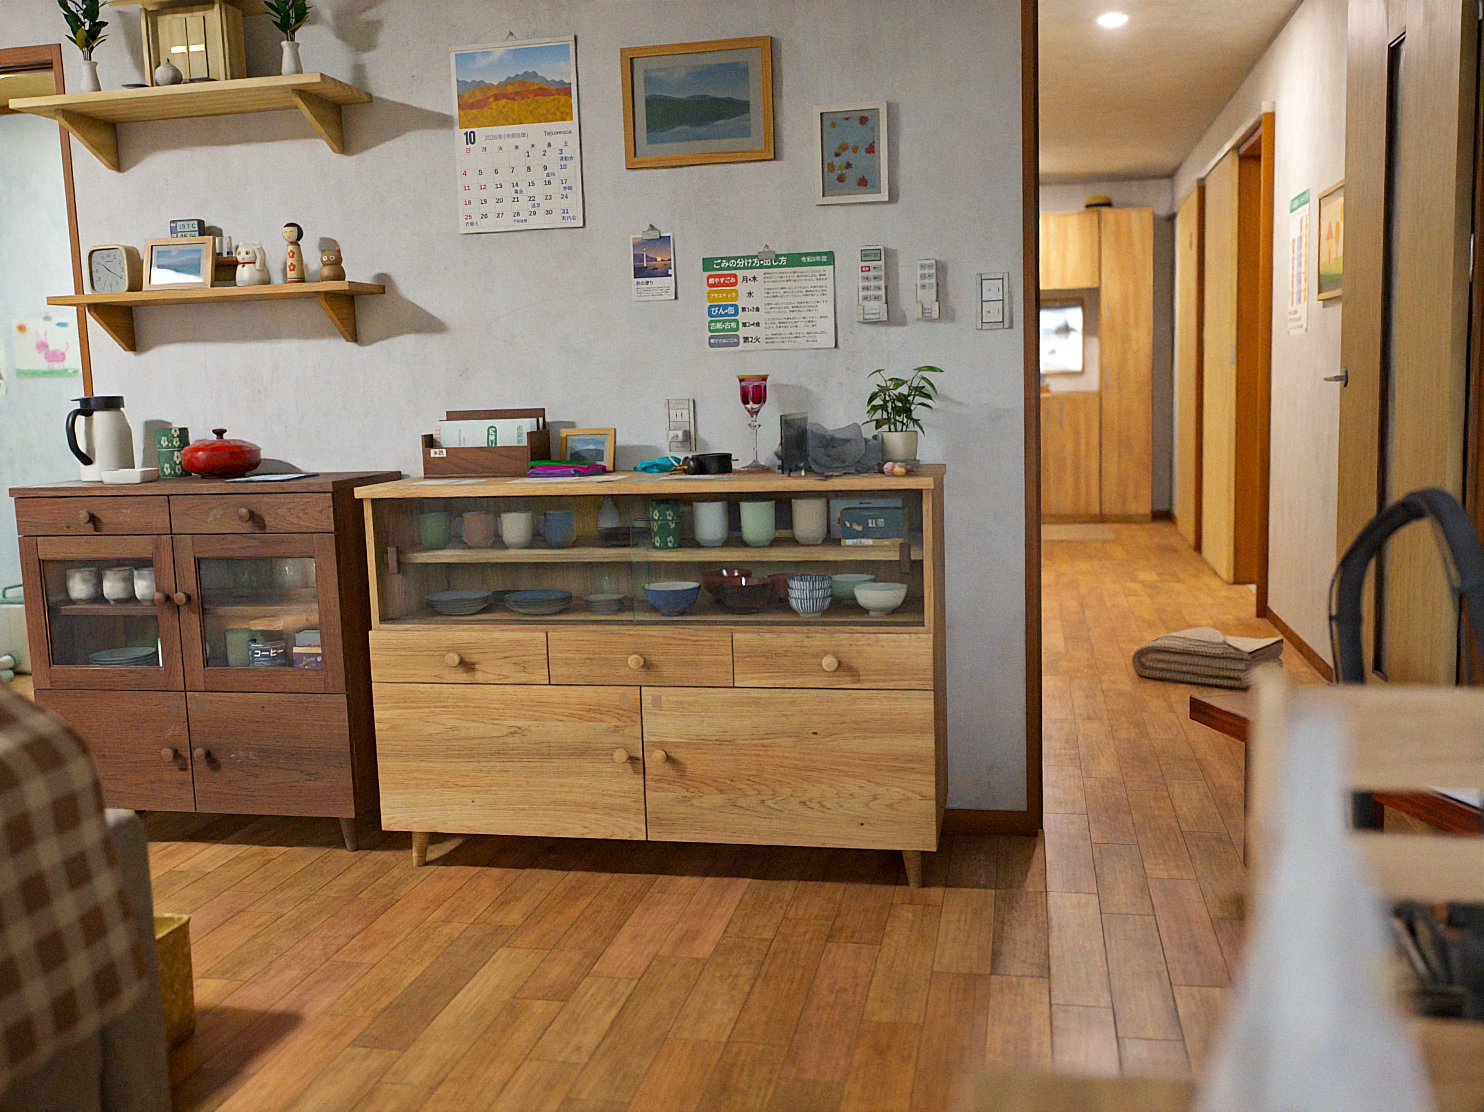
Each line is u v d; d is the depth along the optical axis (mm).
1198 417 7910
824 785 2833
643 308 3217
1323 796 463
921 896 2841
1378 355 3511
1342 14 4376
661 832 2922
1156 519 9777
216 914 2873
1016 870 2971
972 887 2881
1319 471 4769
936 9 2993
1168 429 9789
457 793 3009
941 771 2966
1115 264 9341
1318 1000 425
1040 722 3200
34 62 3470
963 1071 2121
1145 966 2472
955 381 3090
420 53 3247
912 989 2411
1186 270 8341
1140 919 2684
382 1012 2391
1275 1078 427
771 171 3113
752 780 2864
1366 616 3647
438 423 3209
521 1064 2192
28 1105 1523
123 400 3394
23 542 3239
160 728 3229
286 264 3388
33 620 3262
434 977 2527
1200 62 6037
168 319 3475
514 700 2951
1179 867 2956
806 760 2834
